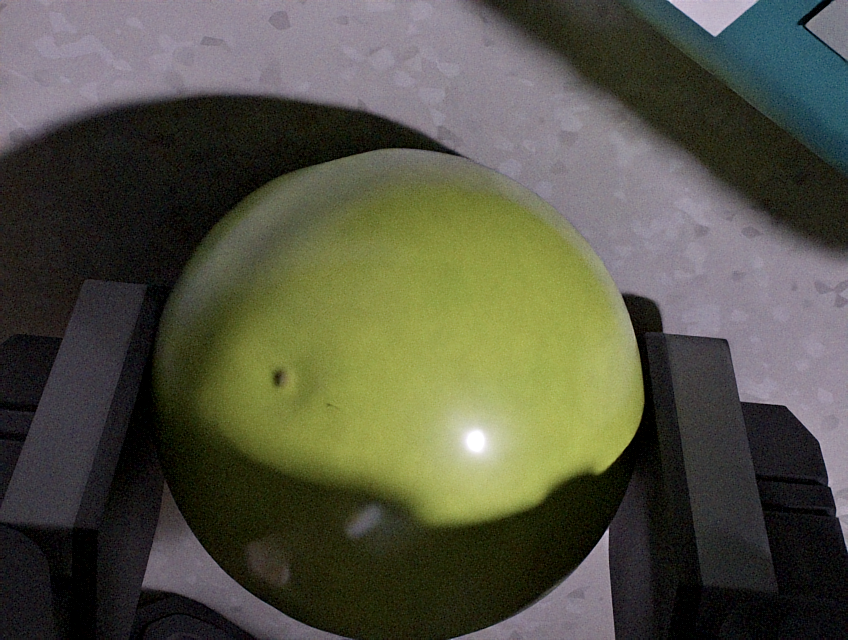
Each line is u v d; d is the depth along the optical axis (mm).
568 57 157
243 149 167
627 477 153
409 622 149
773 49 119
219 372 144
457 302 141
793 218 166
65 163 170
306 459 141
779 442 160
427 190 147
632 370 152
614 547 172
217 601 208
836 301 171
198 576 205
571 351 145
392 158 151
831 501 154
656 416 154
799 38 118
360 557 143
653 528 150
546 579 151
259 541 146
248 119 165
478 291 142
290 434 141
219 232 151
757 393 179
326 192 147
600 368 147
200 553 203
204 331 146
